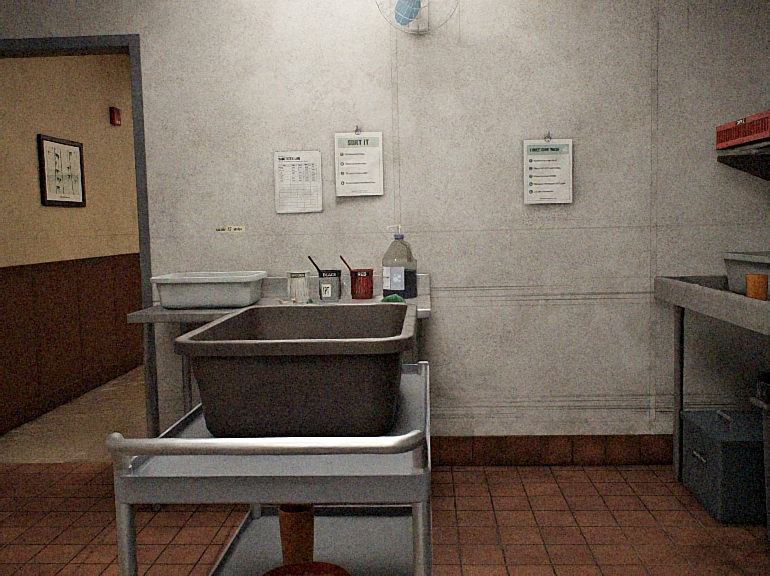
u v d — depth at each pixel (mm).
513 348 3512
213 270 3558
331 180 3491
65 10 3490
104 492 3327
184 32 3469
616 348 3485
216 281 3050
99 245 5649
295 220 3516
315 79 3455
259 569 1496
